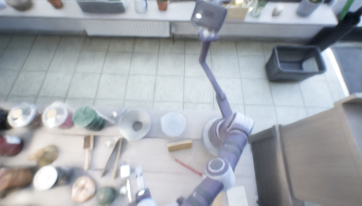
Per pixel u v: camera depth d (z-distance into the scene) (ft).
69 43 6.365
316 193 1.755
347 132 1.452
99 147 2.419
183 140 2.452
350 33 5.937
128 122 2.456
